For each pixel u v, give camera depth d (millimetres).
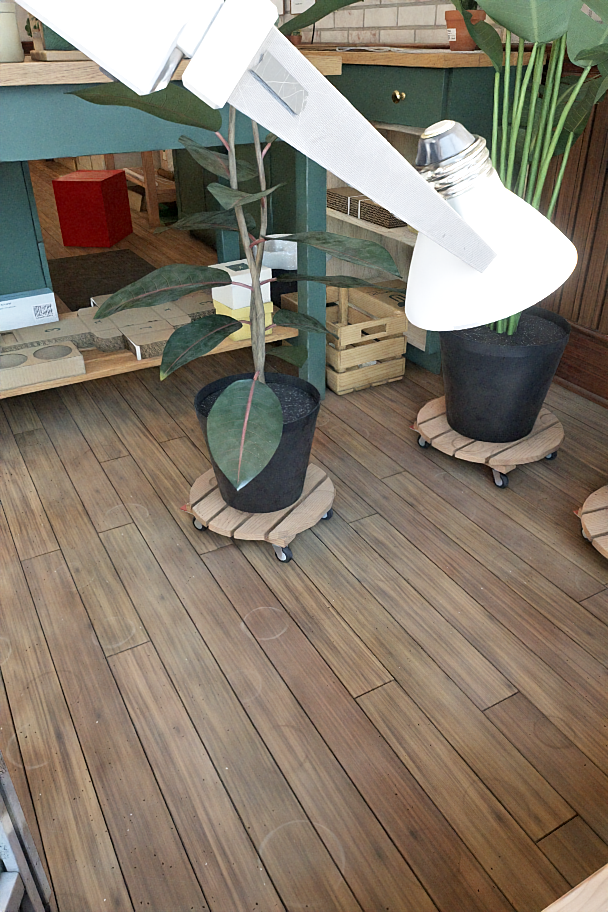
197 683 1186
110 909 879
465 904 882
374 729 1105
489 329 1658
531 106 1389
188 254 3537
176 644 1262
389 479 1729
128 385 2206
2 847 761
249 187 2976
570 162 1968
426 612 1329
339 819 978
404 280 2723
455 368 1631
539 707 1139
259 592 1380
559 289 2120
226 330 1308
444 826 969
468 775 1035
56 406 2083
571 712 1131
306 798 1006
